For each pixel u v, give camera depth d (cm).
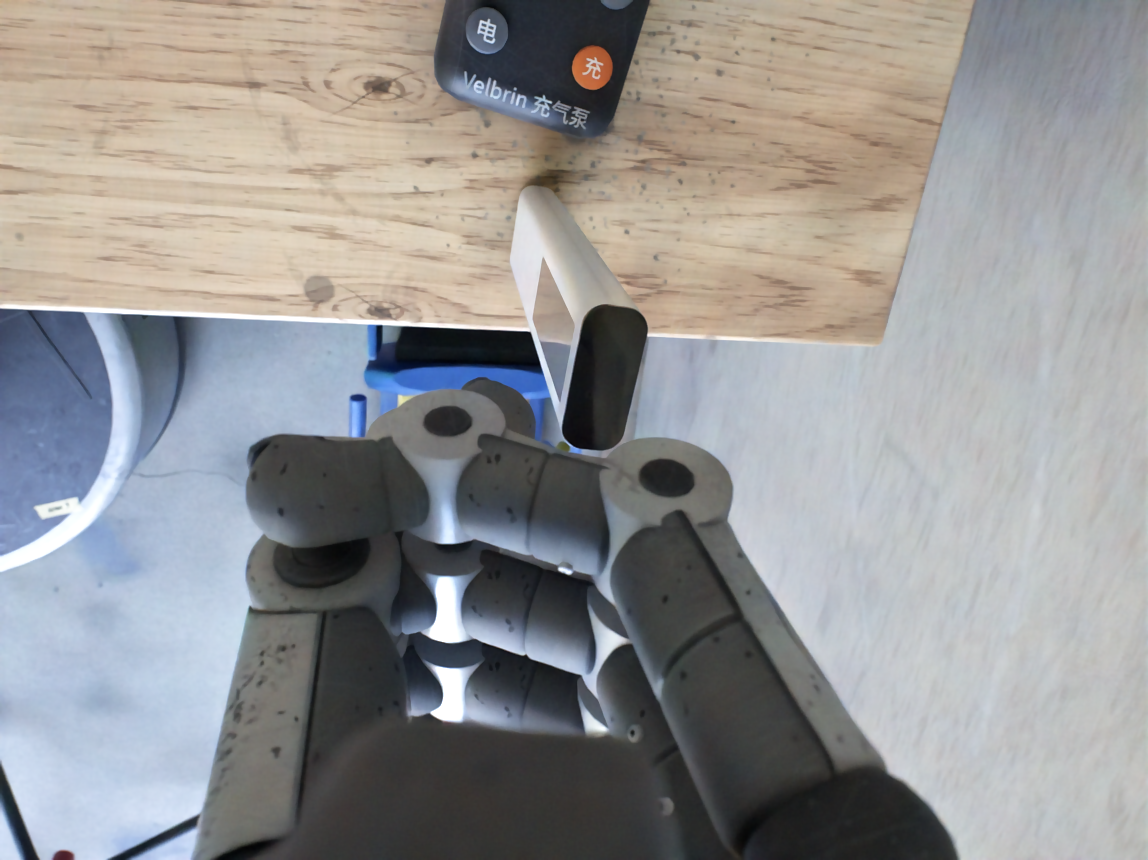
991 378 50.6
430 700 17.6
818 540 72.8
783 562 79.9
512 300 37.1
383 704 13.3
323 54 31.5
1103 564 41.9
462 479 13.8
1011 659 48.3
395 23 31.4
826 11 33.8
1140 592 39.6
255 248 34.3
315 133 32.7
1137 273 40.2
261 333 121.9
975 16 53.0
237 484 132.3
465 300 36.8
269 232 34.1
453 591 15.7
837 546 69.4
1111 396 41.6
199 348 121.4
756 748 9.8
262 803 11.3
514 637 15.5
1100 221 42.6
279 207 33.7
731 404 94.9
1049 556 45.5
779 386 81.8
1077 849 43.1
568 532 13.4
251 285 34.9
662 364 124.3
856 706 65.7
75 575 134.8
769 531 83.4
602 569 13.8
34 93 30.5
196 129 31.9
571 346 20.4
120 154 31.9
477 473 13.7
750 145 35.8
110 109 31.1
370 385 103.0
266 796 11.4
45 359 92.8
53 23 29.6
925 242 57.8
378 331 102.8
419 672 17.5
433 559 15.7
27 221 32.4
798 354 77.7
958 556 53.4
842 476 68.8
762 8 33.3
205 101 31.5
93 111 31.1
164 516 132.7
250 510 13.6
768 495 83.9
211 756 156.8
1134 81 40.7
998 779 49.2
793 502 78.0
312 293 35.5
